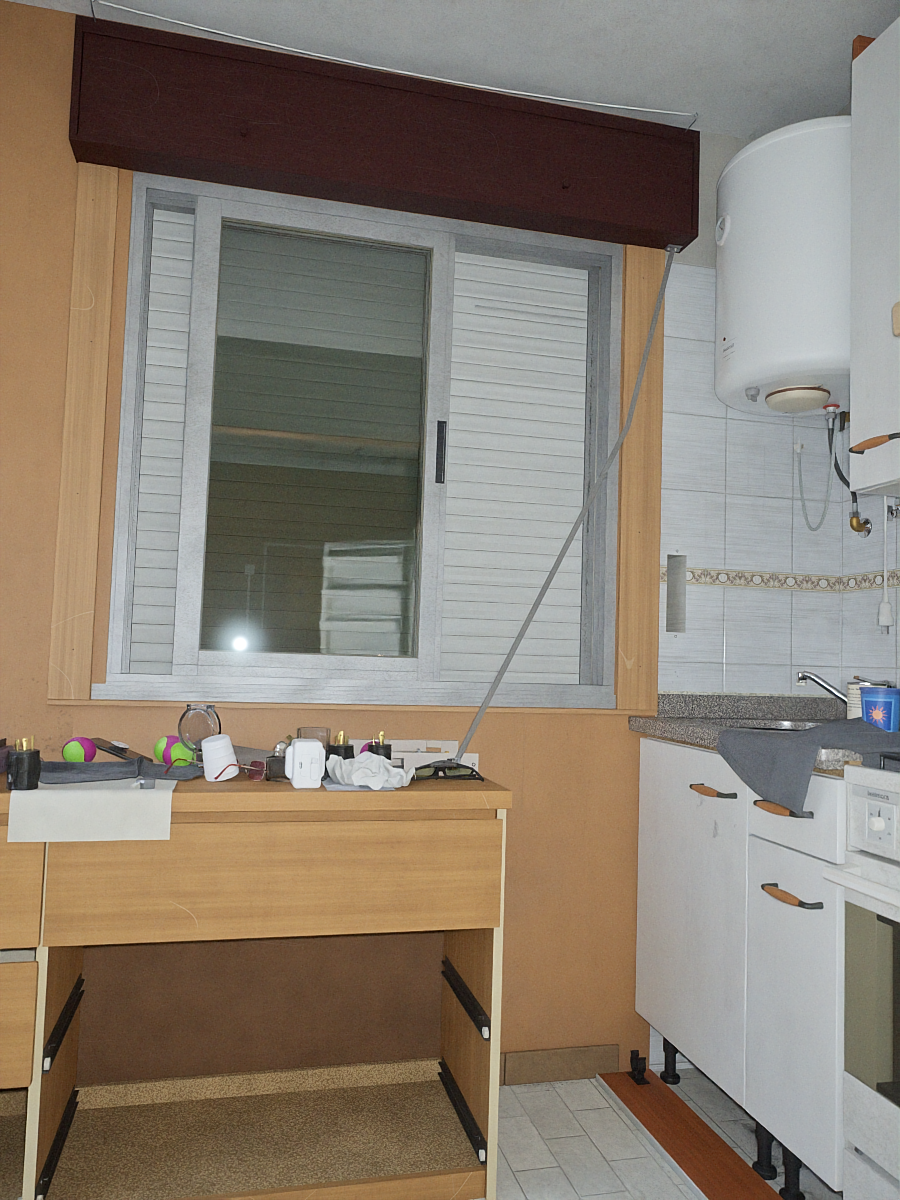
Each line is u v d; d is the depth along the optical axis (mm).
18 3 1964
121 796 1503
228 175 2007
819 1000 1510
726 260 2088
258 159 1976
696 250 2333
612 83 2174
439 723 2107
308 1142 1740
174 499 2140
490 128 2111
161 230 2165
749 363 1993
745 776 1686
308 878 1576
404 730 2086
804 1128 1533
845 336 1890
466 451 2320
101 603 1942
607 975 2174
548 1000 2136
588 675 2361
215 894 1538
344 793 1596
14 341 1927
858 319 1834
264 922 1555
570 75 2149
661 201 2209
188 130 1943
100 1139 1727
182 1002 1908
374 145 2041
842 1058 1465
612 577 2226
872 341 1790
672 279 2312
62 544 1917
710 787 1828
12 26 1958
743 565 2319
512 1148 1824
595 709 2190
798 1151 1546
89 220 1964
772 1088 1627
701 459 2306
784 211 1953
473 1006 1757
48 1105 1555
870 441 1724
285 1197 1570
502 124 2119
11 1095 1807
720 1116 1980
